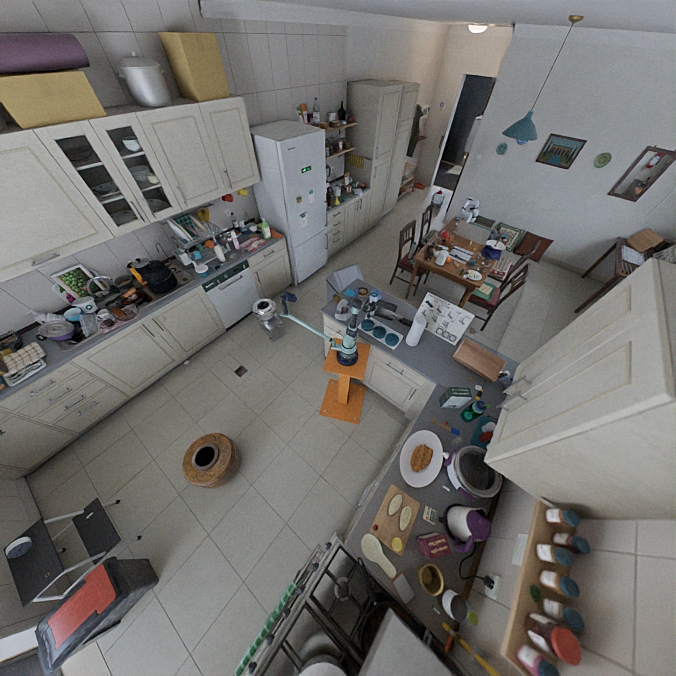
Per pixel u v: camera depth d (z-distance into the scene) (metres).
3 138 1.310
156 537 1.903
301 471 2.225
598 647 0.587
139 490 2.091
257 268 2.979
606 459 0.617
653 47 2.551
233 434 2.405
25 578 1.388
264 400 2.632
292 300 1.537
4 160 1.348
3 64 1.234
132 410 2.516
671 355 0.504
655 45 2.537
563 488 0.792
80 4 1.449
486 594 1.019
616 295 0.791
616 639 0.566
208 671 1.507
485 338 3.259
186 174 2.096
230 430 2.427
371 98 3.216
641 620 0.546
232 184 2.456
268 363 2.917
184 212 2.525
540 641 0.627
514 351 3.142
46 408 1.928
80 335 2.067
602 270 4.016
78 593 1.357
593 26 2.485
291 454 2.310
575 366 0.781
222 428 2.437
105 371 2.155
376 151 3.662
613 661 0.549
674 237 3.301
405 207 5.569
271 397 2.655
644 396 0.484
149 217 2.042
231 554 1.858
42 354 1.844
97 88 1.672
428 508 1.327
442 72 4.840
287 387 2.734
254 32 2.209
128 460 2.230
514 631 0.680
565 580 0.674
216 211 2.785
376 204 4.474
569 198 3.737
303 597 1.152
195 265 2.536
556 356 0.944
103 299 2.230
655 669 0.481
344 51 3.020
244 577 1.782
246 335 3.165
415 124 5.063
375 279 3.944
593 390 0.636
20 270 1.609
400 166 4.653
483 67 4.454
